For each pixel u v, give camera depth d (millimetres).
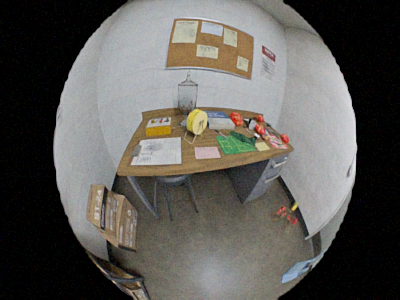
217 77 828
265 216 910
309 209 532
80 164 223
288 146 728
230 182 1342
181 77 754
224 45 616
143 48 446
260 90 983
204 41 568
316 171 564
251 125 866
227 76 838
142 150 492
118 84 537
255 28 446
